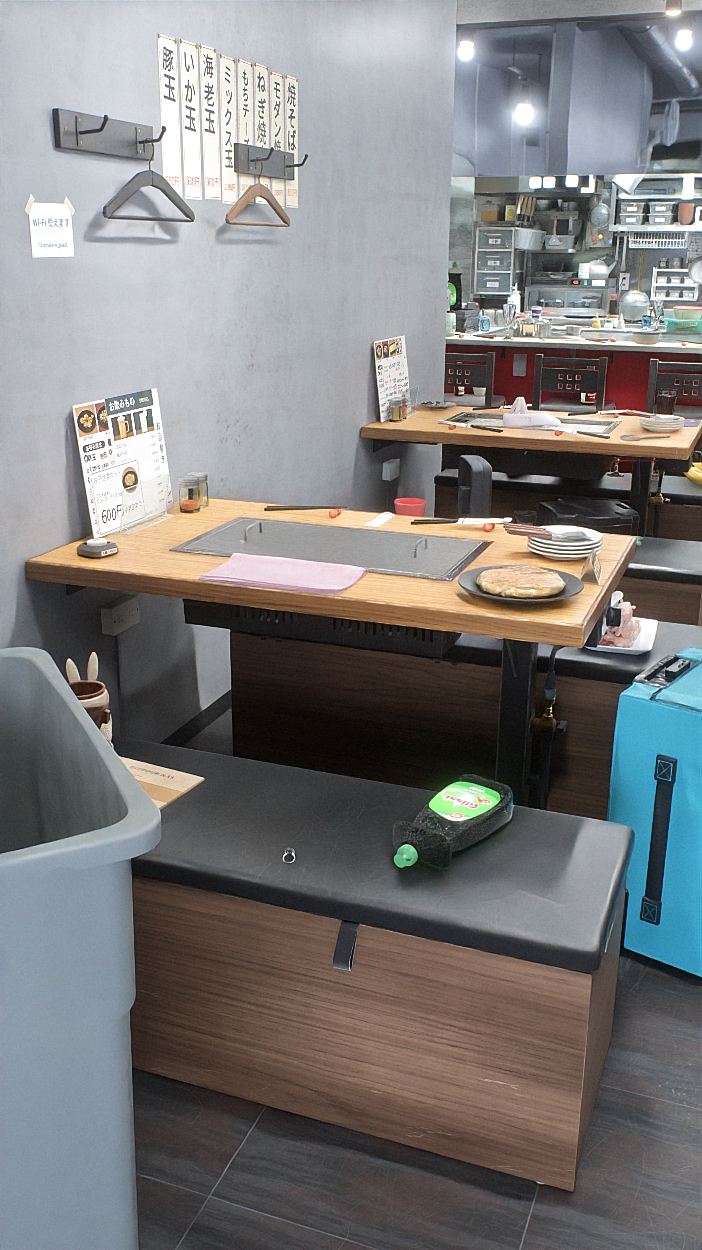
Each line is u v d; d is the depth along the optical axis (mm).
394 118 4199
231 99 3022
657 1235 1628
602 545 2572
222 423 3200
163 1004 1877
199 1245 1605
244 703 3016
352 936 1681
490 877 1730
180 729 3183
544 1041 1636
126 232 2633
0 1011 948
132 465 2707
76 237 2455
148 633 2951
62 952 959
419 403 4905
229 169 3058
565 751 2733
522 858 1784
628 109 5805
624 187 7851
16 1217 1023
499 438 4069
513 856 1789
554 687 2464
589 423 4436
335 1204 1676
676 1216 1661
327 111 3622
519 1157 1713
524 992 1624
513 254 8652
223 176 3031
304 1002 1771
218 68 2941
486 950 1620
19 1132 995
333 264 3819
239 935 1777
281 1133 1809
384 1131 1791
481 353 6472
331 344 3887
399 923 1655
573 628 2027
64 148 2356
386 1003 1716
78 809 1216
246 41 3065
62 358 2460
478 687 2764
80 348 2518
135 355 2733
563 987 1599
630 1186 1713
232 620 2513
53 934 949
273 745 3023
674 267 8524
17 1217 1024
